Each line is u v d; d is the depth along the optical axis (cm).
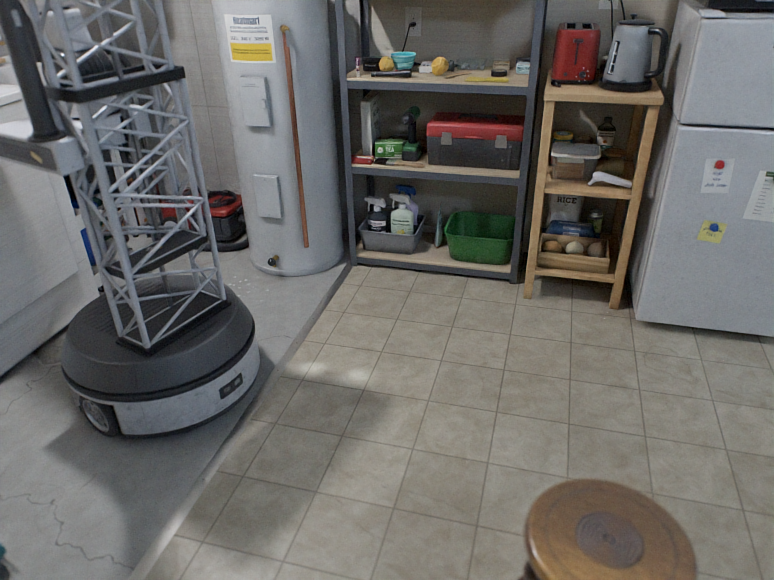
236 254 300.9
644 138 213.6
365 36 264.6
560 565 105.2
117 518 165.4
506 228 287.2
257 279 278.5
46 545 158.5
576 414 196.5
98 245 168.8
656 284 225.3
